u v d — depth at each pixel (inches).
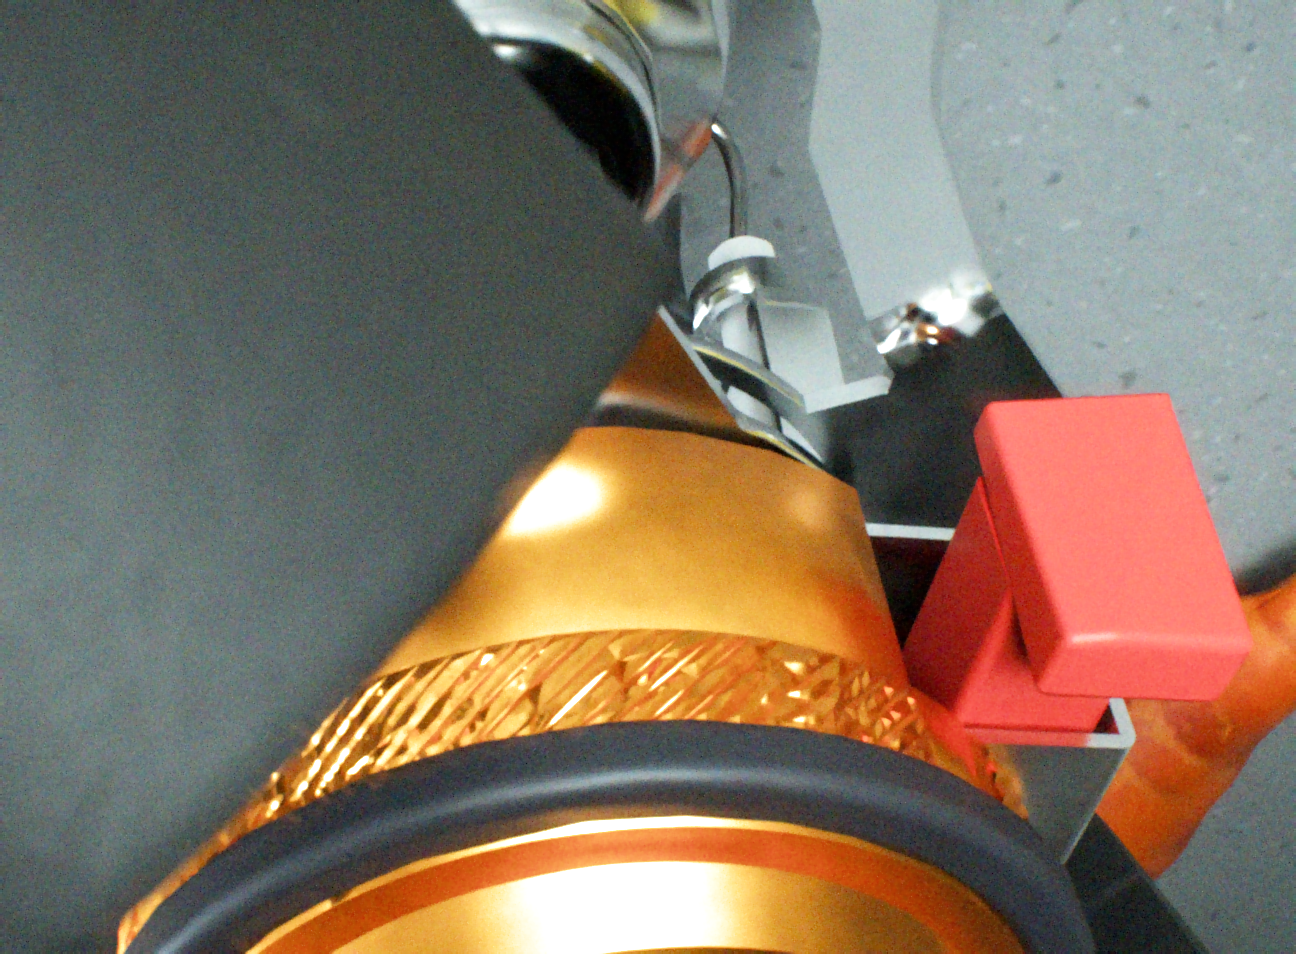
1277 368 7.65
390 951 3.14
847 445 4.16
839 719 3.26
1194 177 7.01
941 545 3.90
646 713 3.15
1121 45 6.62
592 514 3.43
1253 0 6.57
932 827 3.18
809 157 6.76
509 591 3.32
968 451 4.21
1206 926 10.07
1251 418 7.80
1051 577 3.32
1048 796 3.70
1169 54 6.67
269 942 3.17
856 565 3.57
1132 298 7.33
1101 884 4.33
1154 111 6.81
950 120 6.73
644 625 3.28
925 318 4.00
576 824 3.09
